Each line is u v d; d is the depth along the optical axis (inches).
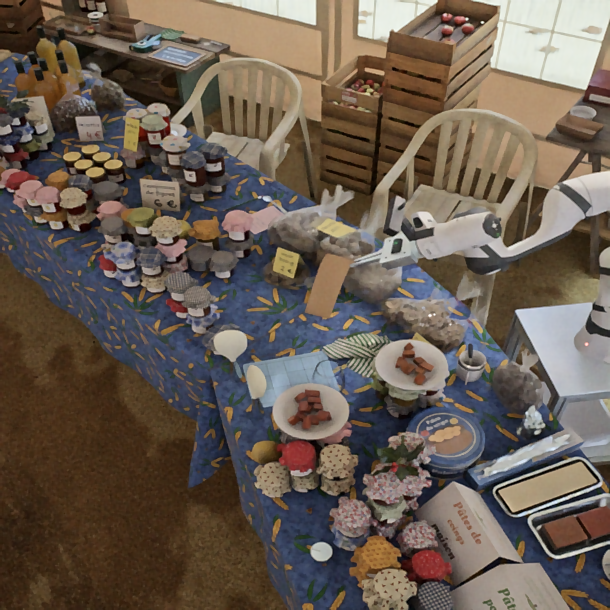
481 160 160.95
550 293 133.83
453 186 128.93
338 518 63.92
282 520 70.79
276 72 133.83
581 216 70.20
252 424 78.97
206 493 105.24
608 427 101.11
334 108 144.39
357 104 141.01
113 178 110.02
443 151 125.83
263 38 169.86
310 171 147.36
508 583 62.56
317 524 70.43
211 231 95.48
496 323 128.60
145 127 109.08
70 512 103.38
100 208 96.28
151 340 93.57
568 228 70.52
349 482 70.79
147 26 178.92
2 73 137.65
